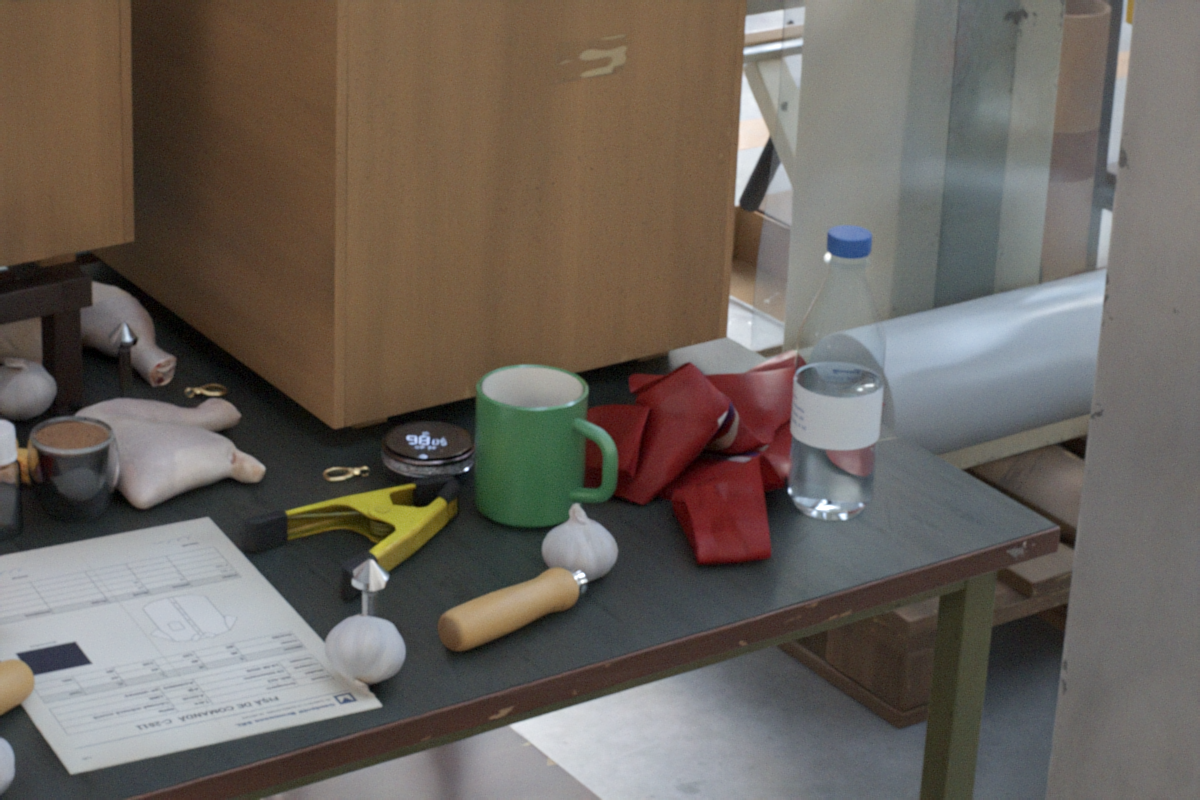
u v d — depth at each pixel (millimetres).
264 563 2158
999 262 3778
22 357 2451
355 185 2250
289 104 2274
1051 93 3725
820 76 3720
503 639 2070
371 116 2236
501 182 2324
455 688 2007
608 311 2429
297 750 1928
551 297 2392
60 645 2034
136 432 2252
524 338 2391
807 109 3755
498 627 2054
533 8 2283
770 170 4038
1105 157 4508
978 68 3641
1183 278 2942
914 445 2381
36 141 2262
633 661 2064
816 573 2177
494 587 2139
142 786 1878
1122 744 3153
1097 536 3122
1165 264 2959
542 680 2024
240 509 2234
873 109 3648
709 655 2102
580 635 2080
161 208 2494
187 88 2411
